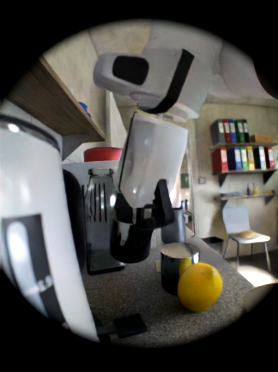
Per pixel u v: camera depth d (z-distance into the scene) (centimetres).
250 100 207.1
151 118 14.6
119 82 12.0
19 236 6.5
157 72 12.1
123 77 11.6
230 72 14.8
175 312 18.0
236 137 196.4
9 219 6.2
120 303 20.4
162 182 16.1
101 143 139.6
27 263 6.5
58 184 10.3
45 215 8.3
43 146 9.1
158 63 11.8
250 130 216.4
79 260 19.9
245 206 195.7
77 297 9.5
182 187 504.7
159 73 12.2
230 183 212.1
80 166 41.7
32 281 6.4
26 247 6.7
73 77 82.2
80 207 20.9
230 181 212.3
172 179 16.4
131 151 18.0
